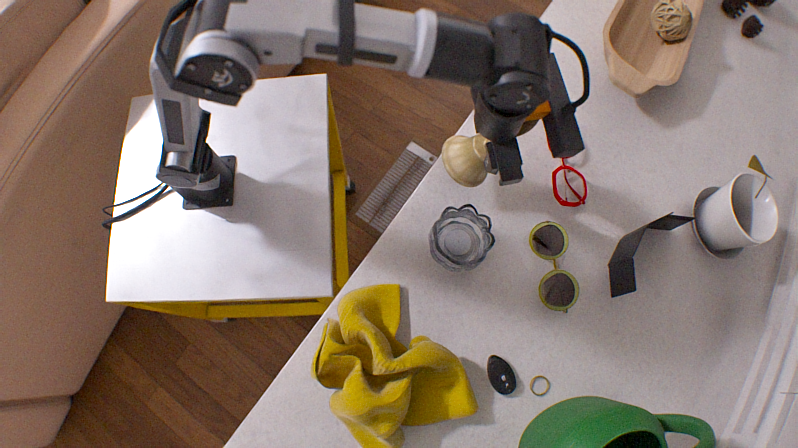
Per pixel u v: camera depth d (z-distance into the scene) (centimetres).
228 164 68.9
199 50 29.0
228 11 30.4
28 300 74.6
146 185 68.6
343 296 60.4
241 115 71.9
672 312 59.4
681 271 61.3
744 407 52.4
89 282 92.7
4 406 77.5
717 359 56.9
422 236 63.7
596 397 53.8
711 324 58.6
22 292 72.1
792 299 55.9
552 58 45.3
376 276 62.1
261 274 64.1
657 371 57.0
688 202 64.6
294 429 56.1
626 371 57.2
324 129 70.7
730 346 57.3
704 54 73.9
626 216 64.0
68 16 67.3
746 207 58.7
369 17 31.8
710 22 76.8
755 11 79.0
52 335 86.4
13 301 70.3
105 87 70.6
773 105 70.7
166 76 32.6
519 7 150.1
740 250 59.8
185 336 117.9
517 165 46.9
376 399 50.7
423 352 53.0
